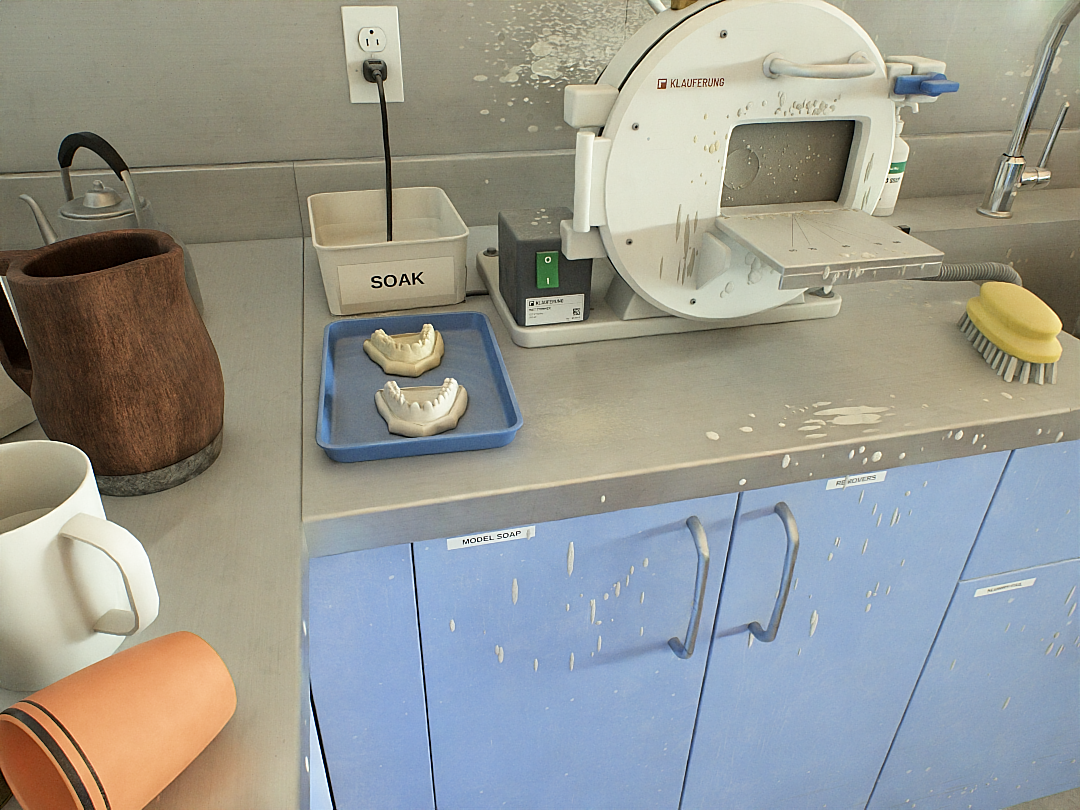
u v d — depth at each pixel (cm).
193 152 101.2
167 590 50.8
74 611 42.7
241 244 105.4
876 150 75.7
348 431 66.7
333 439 65.5
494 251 97.7
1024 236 121.4
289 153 104.2
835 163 78.3
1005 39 122.4
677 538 71.7
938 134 127.4
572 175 113.6
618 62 70.8
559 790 88.0
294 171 103.7
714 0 67.4
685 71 67.0
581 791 89.2
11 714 34.0
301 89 100.6
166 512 57.4
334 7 96.9
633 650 78.5
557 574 70.1
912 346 83.3
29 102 93.8
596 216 72.0
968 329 85.1
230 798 38.8
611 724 84.0
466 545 65.5
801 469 67.7
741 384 75.5
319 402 66.9
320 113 102.7
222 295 91.0
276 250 103.8
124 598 47.1
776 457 66.2
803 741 96.1
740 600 78.7
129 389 53.8
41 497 46.8
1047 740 113.6
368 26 98.4
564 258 77.3
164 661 38.0
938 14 117.5
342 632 67.1
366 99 102.7
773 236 70.1
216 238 105.4
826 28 68.2
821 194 79.7
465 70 104.5
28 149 96.3
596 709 82.0
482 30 102.5
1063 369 79.6
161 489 59.3
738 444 66.7
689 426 68.9
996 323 79.2
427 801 82.7
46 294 50.1
